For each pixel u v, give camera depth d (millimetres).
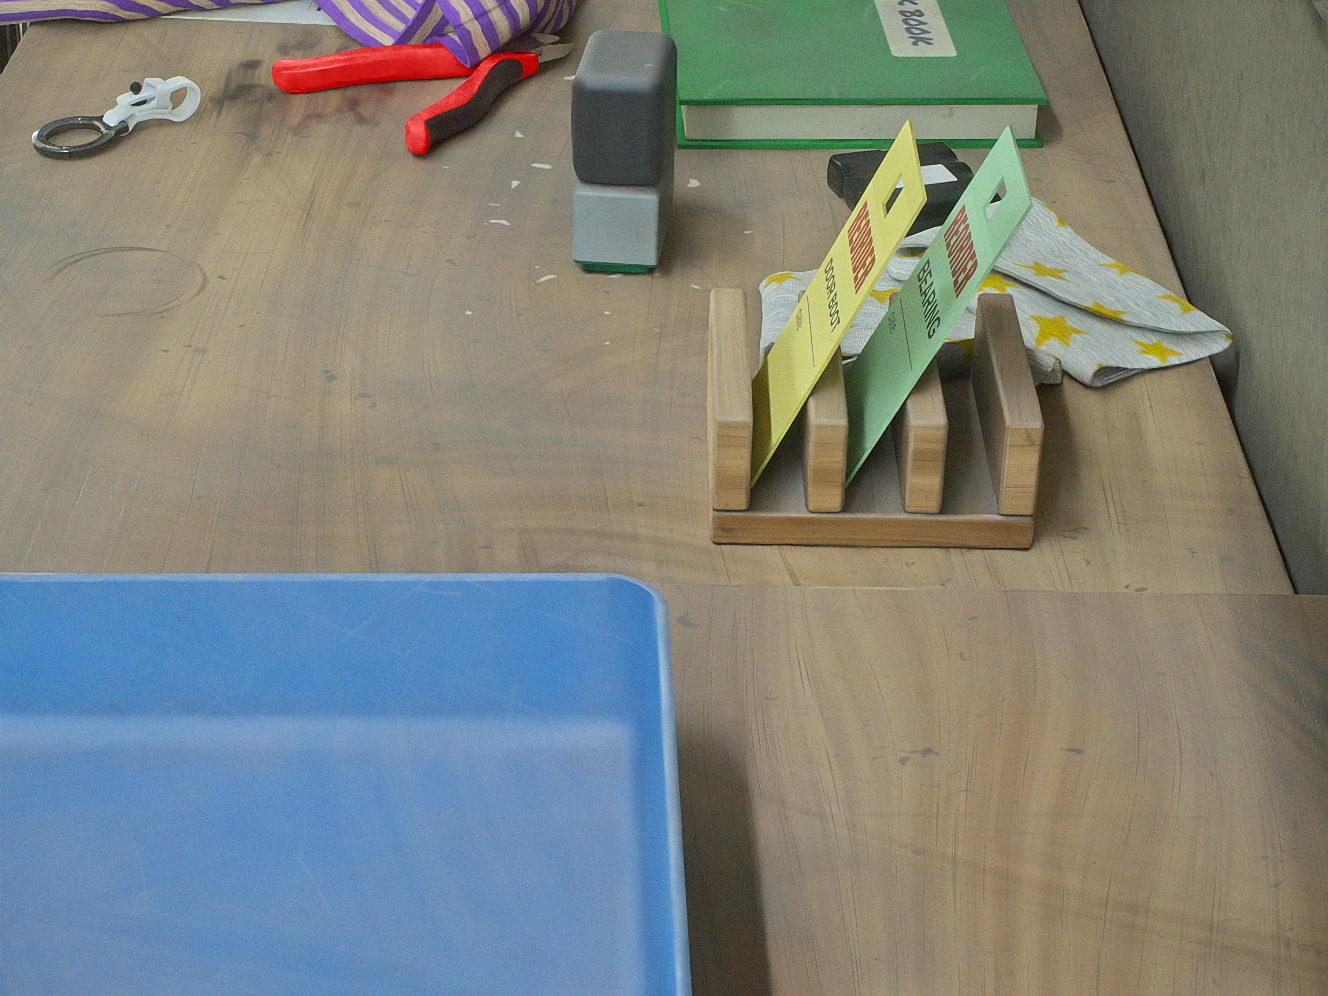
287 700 634
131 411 902
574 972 566
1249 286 946
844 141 1104
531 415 905
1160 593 706
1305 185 867
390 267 1000
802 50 1136
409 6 1206
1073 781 634
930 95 1096
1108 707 660
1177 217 1077
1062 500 863
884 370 853
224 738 633
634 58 974
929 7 1183
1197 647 683
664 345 950
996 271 973
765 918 589
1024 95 1097
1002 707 659
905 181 817
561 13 1192
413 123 1082
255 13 1220
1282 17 903
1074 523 851
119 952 569
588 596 625
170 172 1071
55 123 1097
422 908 583
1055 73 1178
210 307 969
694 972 573
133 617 623
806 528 832
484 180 1069
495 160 1086
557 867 596
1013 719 655
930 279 849
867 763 638
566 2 1193
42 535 834
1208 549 839
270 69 1166
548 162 1086
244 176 1068
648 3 1243
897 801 626
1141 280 983
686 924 518
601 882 592
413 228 1030
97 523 840
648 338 955
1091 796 629
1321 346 843
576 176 1074
